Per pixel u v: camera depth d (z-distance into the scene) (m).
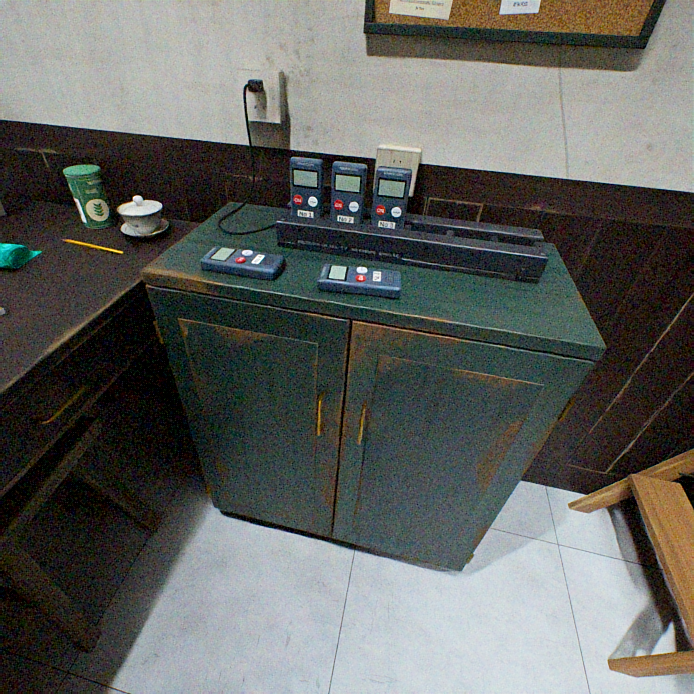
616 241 0.792
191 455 1.350
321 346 0.645
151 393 1.515
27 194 1.062
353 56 0.703
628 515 1.243
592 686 0.910
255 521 1.180
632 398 1.017
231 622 0.979
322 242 0.695
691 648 0.976
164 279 0.633
